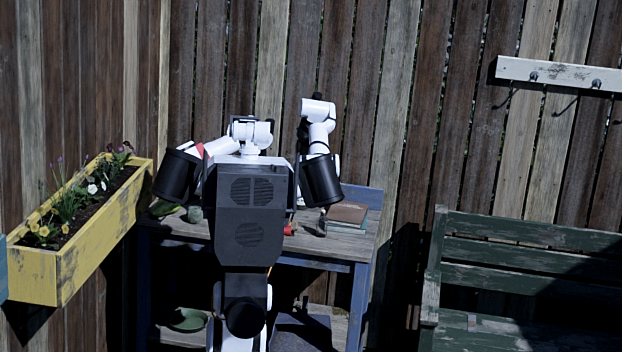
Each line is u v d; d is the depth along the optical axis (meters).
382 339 3.794
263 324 2.599
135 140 3.236
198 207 3.323
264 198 2.664
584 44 3.245
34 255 2.227
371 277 3.702
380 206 3.543
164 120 3.552
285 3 3.369
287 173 2.657
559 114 3.346
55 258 2.222
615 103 3.300
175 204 3.345
